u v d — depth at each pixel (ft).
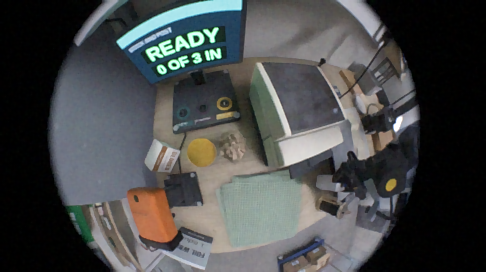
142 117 0.947
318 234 2.615
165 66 0.580
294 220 0.643
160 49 0.440
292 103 0.585
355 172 0.402
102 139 0.398
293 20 0.703
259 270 2.136
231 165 0.882
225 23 0.406
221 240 0.674
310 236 2.647
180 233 0.364
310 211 0.735
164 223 0.310
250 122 0.988
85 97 0.219
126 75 0.651
